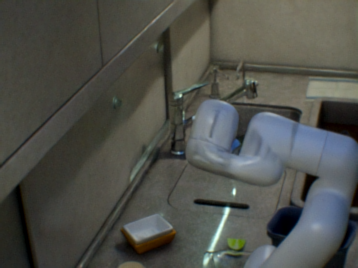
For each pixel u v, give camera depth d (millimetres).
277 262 1093
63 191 1574
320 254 1056
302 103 2600
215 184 2071
